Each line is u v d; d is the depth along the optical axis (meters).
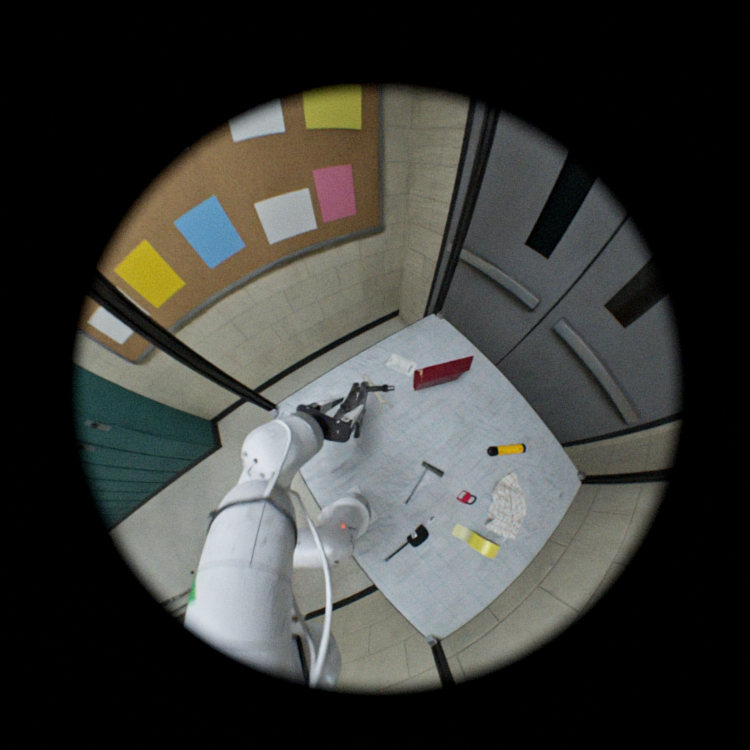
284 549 0.099
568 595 0.192
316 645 0.064
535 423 0.567
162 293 0.466
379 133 0.405
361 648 0.370
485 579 0.351
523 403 0.604
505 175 0.357
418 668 0.212
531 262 0.532
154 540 0.800
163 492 1.060
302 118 0.248
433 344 0.728
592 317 0.420
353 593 0.850
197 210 0.342
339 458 0.546
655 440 0.264
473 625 0.307
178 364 0.788
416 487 0.494
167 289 0.474
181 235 0.369
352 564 0.956
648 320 0.220
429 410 0.607
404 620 0.478
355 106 0.258
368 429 0.585
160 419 0.774
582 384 0.574
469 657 0.190
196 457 1.133
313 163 0.442
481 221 0.592
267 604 0.058
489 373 0.665
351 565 0.953
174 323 0.605
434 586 0.360
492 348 1.023
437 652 0.211
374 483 0.511
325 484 0.510
